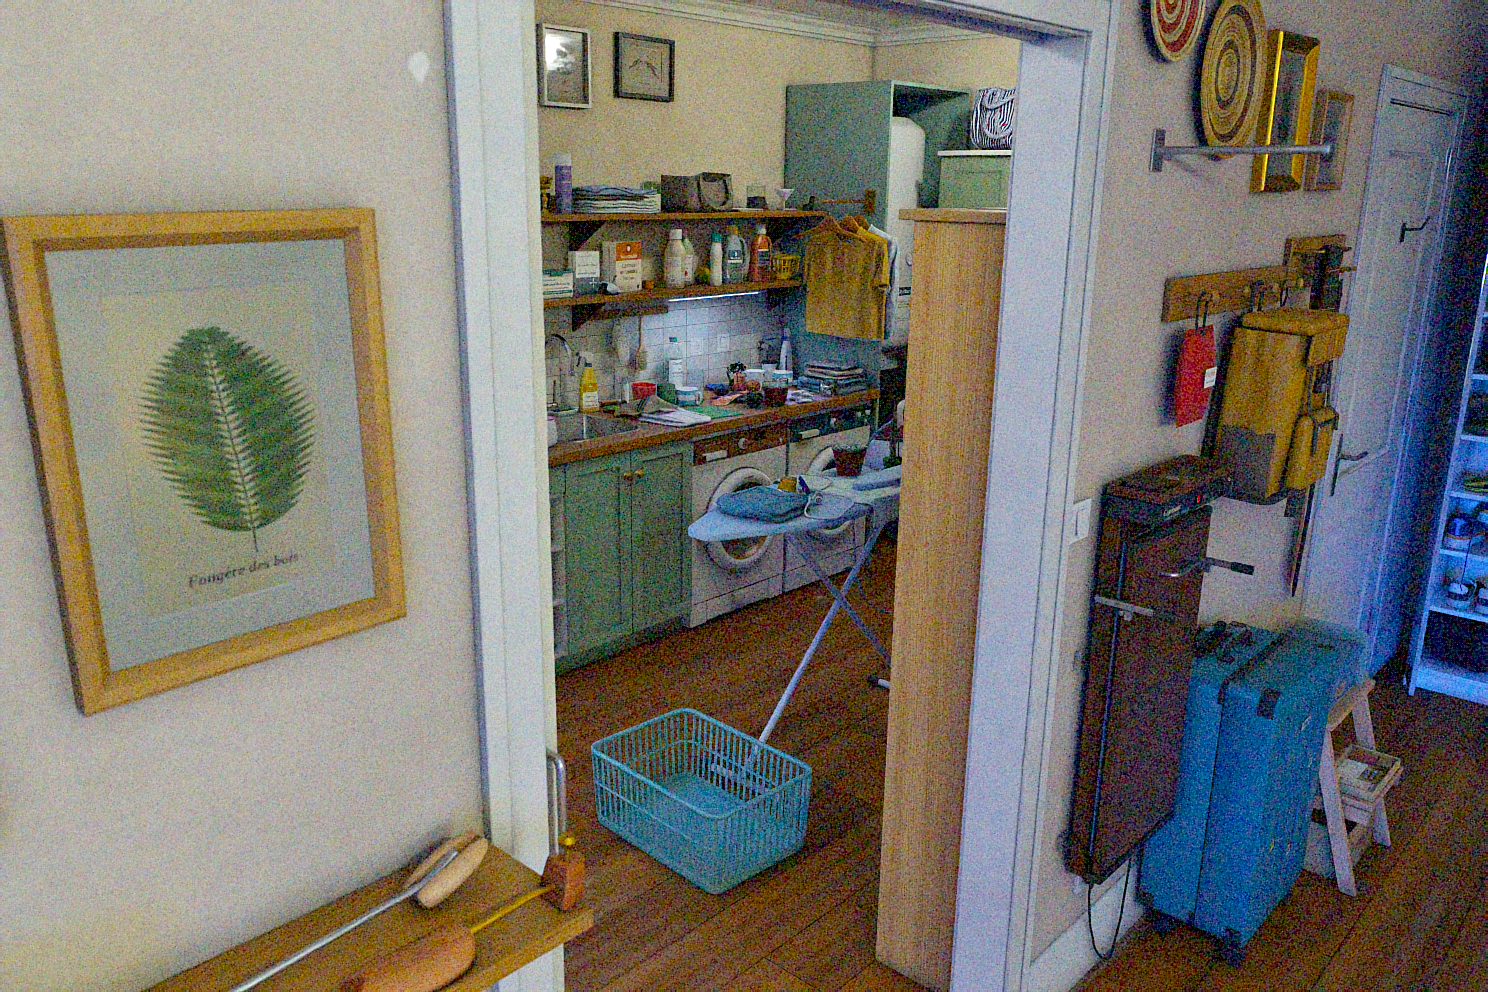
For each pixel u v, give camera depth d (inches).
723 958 111.82
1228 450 105.70
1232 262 105.24
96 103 35.05
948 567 97.57
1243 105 98.34
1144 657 97.64
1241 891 108.09
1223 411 105.89
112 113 35.42
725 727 138.02
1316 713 113.20
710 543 190.27
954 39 222.29
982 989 99.42
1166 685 102.92
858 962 111.51
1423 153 145.97
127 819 39.92
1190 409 97.04
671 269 195.13
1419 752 154.78
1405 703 169.52
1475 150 165.60
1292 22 104.93
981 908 97.85
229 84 37.79
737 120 210.82
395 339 44.02
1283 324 100.75
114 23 35.00
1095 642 95.94
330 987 41.66
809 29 218.79
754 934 115.45
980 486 93.94
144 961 41.35
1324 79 113.95
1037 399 85.41
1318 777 126.65
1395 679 177.80
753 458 196.03
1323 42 111.79
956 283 91.95
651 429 179.18
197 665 39.70
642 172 196.49
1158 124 88.71
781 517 130.82
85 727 38.29
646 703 166.11
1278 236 112.79
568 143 184.01
